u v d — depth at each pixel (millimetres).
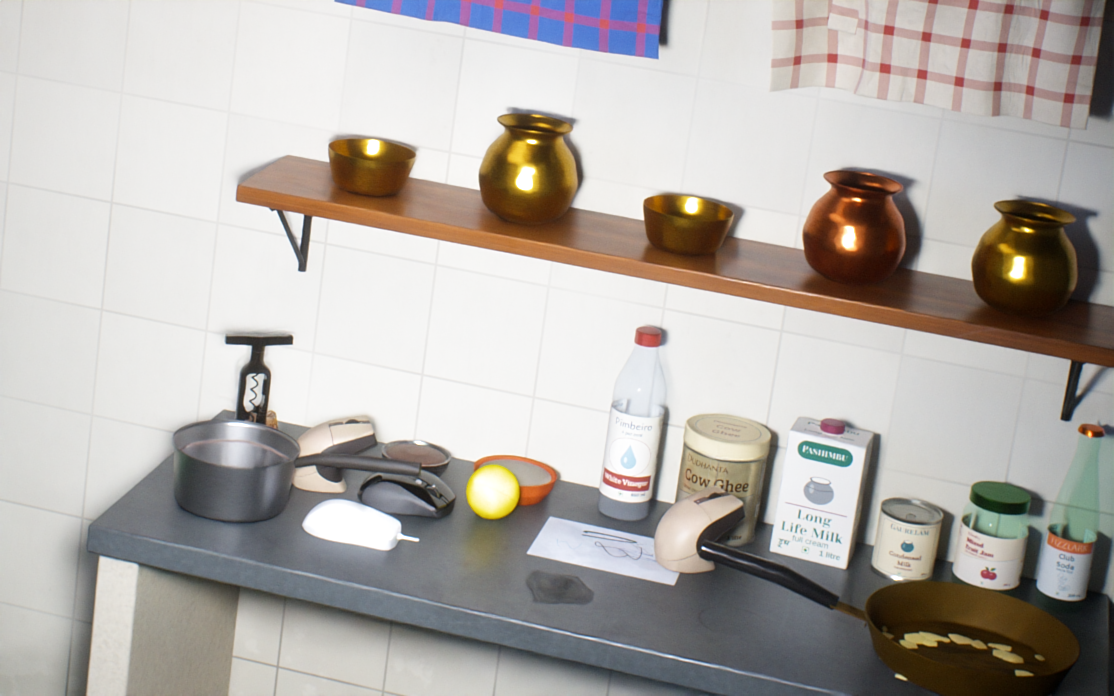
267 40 3066
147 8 3099
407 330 3091
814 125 2910
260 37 3067
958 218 2888
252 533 2780
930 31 2742
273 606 3212
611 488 2955
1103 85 2816
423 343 3089
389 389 3112
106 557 2784
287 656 3221
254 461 2923
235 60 3082
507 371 3067
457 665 3161
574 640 2624
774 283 2771
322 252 3101
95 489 3246
